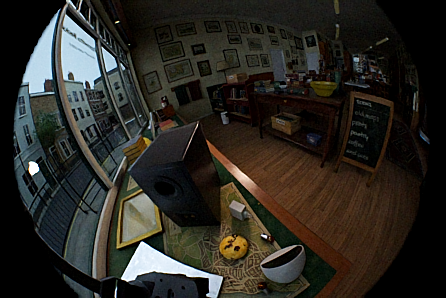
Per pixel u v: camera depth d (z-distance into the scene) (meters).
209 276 0.208
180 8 1.948
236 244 0.275
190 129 0.374
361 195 0.586
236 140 2.131
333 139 1.149
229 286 0.180
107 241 0.326
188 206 0.308
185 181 0.257
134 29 1.953
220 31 3.112
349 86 4.296
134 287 0.103
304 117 2.242
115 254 0.249
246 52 3.827
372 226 0.303
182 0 1.616
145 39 2.282
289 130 1.492
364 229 0.346
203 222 0.359
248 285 0.173
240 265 0.233
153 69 2.768
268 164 1.419
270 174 1.275
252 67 4.165
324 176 0.980
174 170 0.241
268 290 0.139
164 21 2.256
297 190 0.986
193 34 2.836
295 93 1.100
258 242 0.283
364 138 0.628
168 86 3.156
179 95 3.310
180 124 1.639
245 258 0.249
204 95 3.760
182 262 0.259
